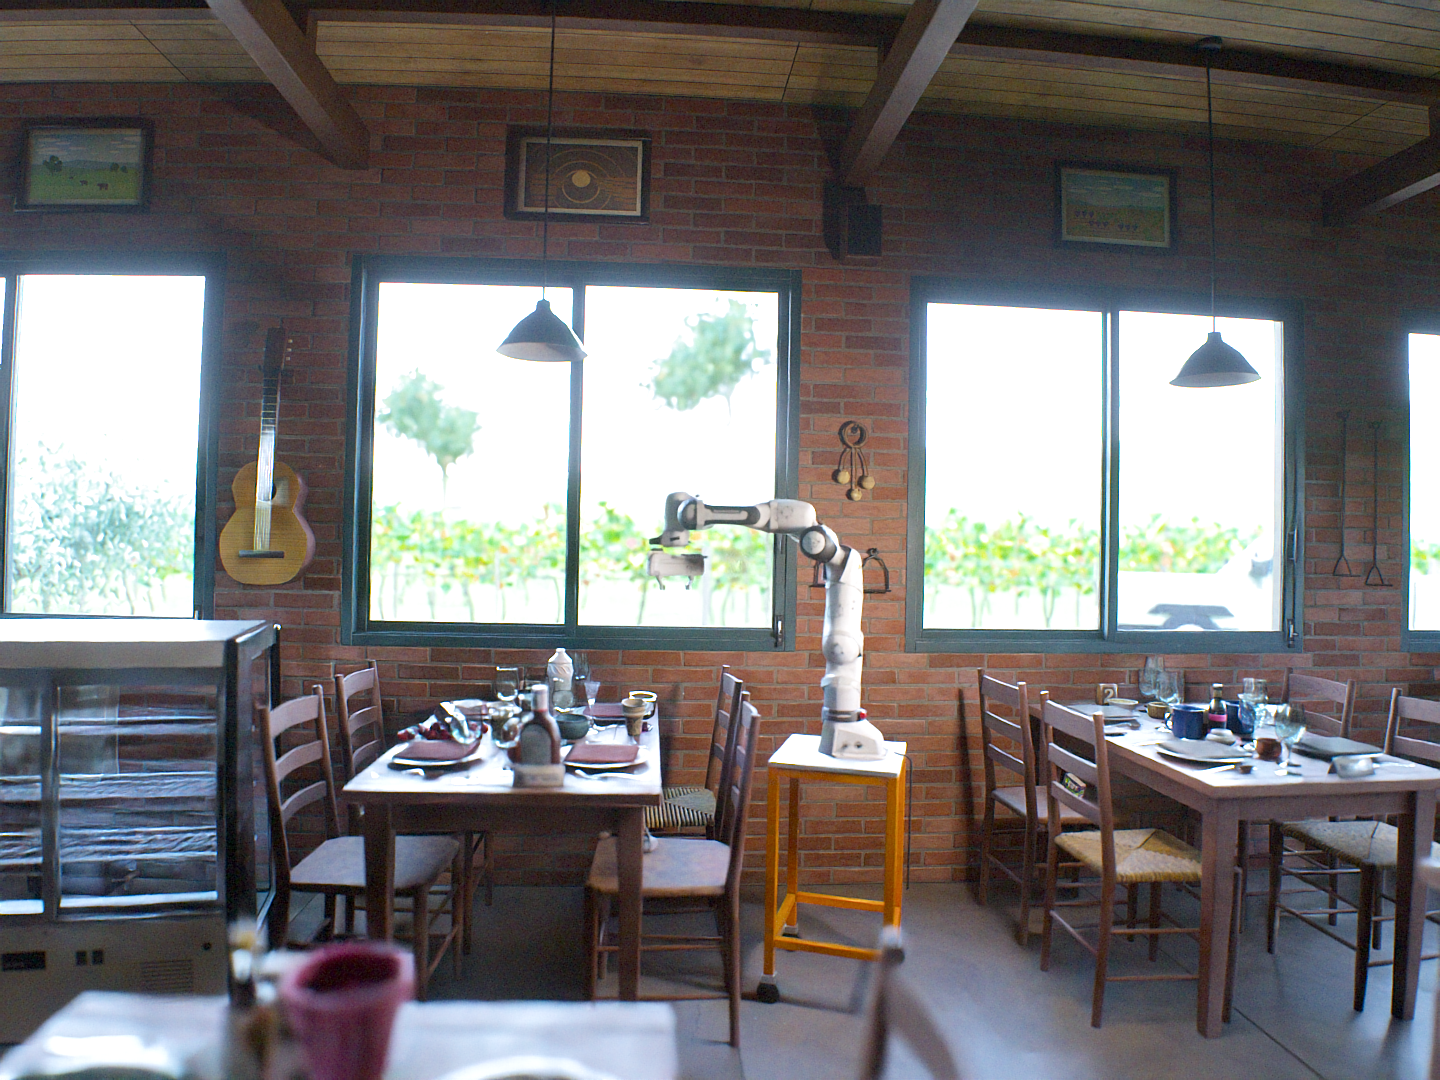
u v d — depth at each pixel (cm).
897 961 98.6
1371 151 361.2
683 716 340.0
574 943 287.4
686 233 342.1
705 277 342.7
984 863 323.6
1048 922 271.1
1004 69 314.6
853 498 341.2
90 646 217.0
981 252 350.6
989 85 326.6
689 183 342.3
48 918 214.8
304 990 97.6
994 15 281.3
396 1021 95.7
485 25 280.7
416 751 236.6
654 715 310.0
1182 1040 229.8
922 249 348.8
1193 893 257.1
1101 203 353.5
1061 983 263.3
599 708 304.7
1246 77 296.2
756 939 293.6
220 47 304.5
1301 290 360.9
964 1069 77.1
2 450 322.8
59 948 213.6
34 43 296.4
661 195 341.8
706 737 340.6
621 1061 101.3
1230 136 357.0
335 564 331.3
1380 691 361.5
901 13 282.5
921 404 352.8
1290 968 269.3
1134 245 353.1
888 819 242.1
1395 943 238.4
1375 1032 229.3
